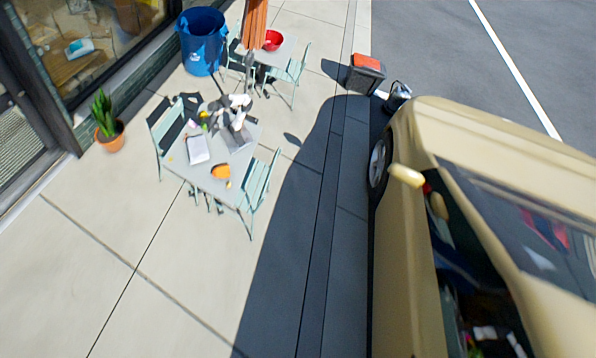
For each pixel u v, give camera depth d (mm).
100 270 1913
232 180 1813
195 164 1884
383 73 3096
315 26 4540
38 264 1919
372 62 3199
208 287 1877
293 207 2313
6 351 1600
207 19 3574
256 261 2007
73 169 2452
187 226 2156
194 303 1810
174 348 1649
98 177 2410
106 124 2341
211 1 4416
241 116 1900
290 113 3091
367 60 3218
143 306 1784
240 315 1778
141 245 2041
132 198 2292
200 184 1780
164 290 1852
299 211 2291
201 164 1886
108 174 2436
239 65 3672
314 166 2612
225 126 2140
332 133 2916
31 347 1618
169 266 1954
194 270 1945
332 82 3525
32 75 1847
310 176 2533
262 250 2062
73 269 1909
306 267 1997
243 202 1945
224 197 1726
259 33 2044
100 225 2126
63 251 1984
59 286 1835
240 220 2050
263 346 1677
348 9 5060
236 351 1655
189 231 2131
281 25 4501
